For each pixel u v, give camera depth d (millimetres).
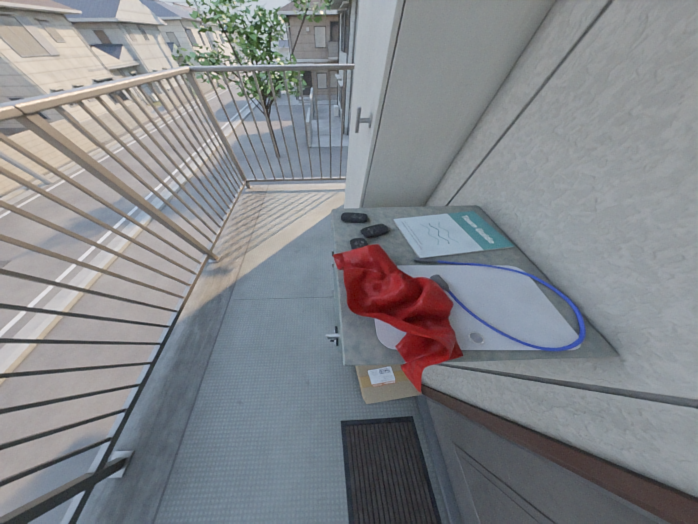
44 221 603
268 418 873
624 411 265
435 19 332
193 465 779
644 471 250
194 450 807
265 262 1483
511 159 408
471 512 619
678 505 218
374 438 821
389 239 412
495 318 291
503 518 496
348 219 442
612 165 265
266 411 890
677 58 213
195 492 732
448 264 365
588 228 293
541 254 359
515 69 391
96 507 710
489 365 491
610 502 299
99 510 706
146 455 798
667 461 232
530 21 338
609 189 269
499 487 506
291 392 937
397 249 392
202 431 846
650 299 239
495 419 464
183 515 697
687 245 213
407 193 712
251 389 946
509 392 438
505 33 350
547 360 357
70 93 663
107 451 734
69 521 623
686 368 217
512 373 436
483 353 262
